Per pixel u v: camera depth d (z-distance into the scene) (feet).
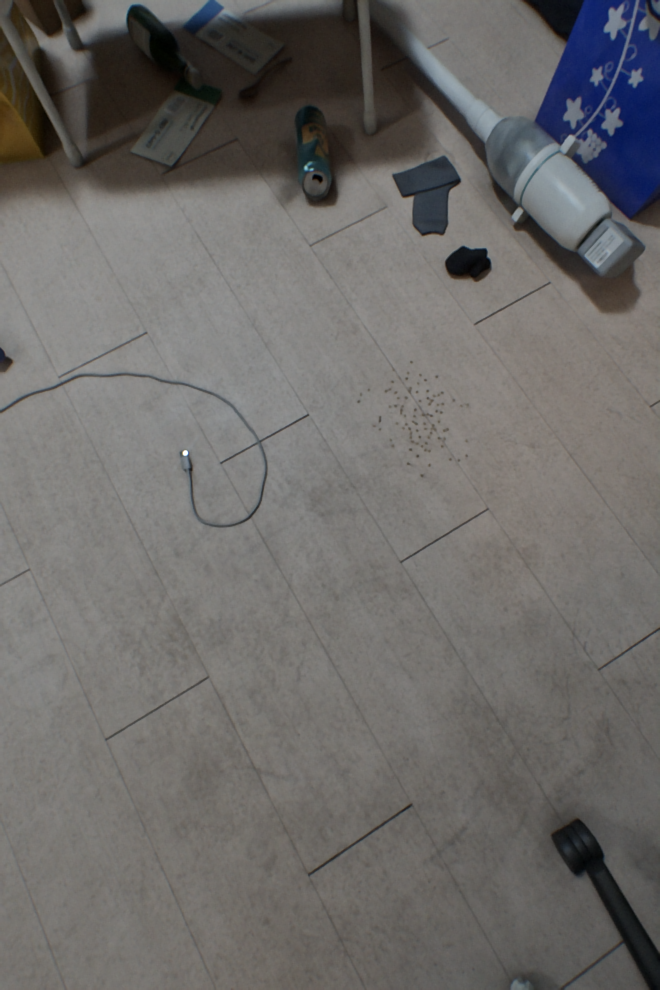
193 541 2.228
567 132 2.606
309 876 1.918
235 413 2.374
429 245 2.598
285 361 2.439
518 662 2.104
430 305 2.513
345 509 2.262
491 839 1.947
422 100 2.829
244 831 1.954
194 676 2.091
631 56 2.122
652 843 1.944
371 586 2.180
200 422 2.363
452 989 1.831
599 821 1.962
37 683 2.085
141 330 2.480
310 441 2.340
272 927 1.878
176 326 2.485
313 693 2.075
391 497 2.275
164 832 1.953
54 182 2.694
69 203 2.662
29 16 2.923
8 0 1.954
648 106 2.189
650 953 1.595
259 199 2.667
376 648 2.118
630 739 2.033
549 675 2.092
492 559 2.208
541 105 2.649
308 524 2.246
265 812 1.970
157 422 2.363
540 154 2.286
